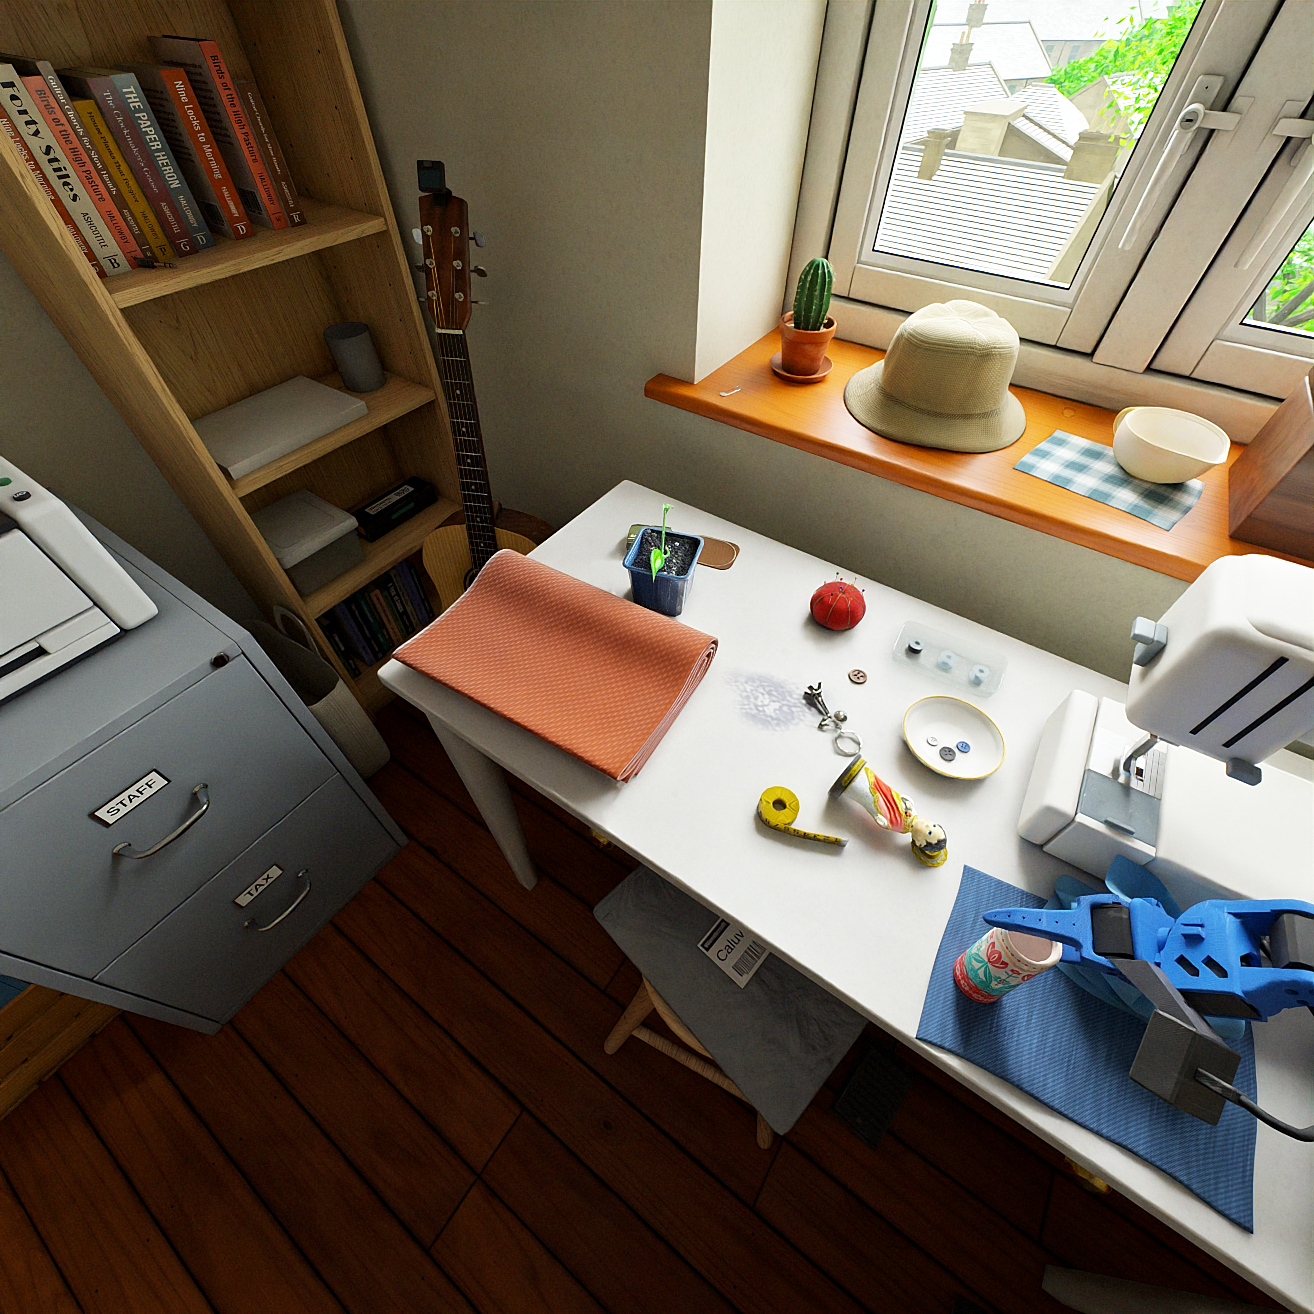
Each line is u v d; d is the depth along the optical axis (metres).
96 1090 1.078
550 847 1.376
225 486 1.041
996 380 0.813
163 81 0.834
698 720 0.699
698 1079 1.095
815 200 0.973
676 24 0.685
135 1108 1.062
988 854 0.597
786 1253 0.949
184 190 0.899
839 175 0.946
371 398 1.278
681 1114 1.062
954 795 0.639
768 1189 0.998
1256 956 0.353
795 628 0.795
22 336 0.969
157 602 0.874
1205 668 0.428
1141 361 0.868
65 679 0.782
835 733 0.688
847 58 0.843
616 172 0.830
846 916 0.558
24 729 0.731
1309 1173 0.442
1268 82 0.659
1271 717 0.424
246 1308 0.907
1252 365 0.817
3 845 0.703
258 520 1.313
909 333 0.835
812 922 0.554
